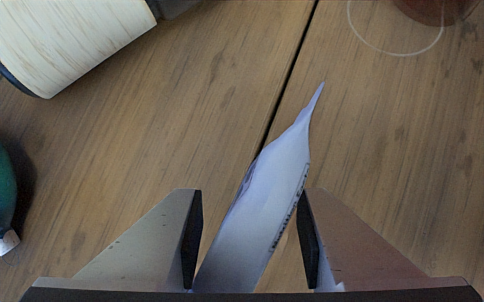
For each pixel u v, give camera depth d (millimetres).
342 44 240
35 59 195
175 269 93
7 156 210
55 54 199
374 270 85
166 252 93
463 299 53
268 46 244
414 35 237
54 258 219
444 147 216
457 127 219
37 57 195
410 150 218
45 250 221
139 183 227
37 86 207
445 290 55
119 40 217
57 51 198
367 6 246
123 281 77
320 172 219
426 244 203
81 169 233
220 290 106
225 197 220
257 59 242
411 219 207
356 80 232
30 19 185
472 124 218
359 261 88
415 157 216
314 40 242
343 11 246
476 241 200
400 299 54
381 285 75
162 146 232
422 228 205
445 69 229
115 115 241
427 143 218
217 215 218
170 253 93
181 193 126
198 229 120
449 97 224
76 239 221
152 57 250
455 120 220
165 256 91
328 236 99
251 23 250
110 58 253
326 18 246
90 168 233
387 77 231
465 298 53
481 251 198
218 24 252
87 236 221
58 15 189
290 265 207
